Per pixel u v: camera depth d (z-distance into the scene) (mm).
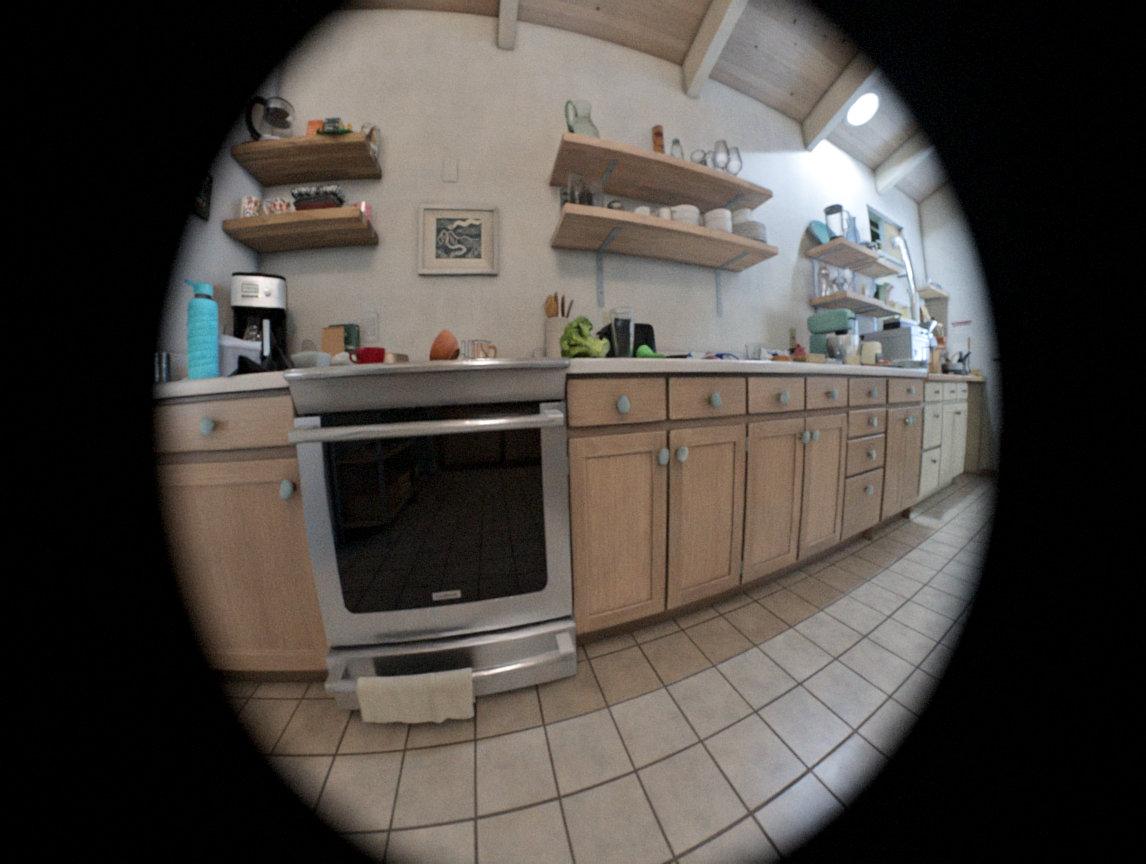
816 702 736
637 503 1040
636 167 1367
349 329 1219
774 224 1934
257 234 983
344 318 1268
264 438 707
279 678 802
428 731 746
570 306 1463
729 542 1168
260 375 682
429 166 1328
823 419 1290
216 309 694
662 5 1354
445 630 825
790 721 702
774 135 1921
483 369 787
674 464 1063
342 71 1158
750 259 1643
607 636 1135
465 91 1343
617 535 1025
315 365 930
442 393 805
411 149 1297
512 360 807
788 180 1969
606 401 980
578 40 1485
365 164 1155
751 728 711
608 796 594
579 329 1077
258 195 1074
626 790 605
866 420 1407
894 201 2462
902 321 1870
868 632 935
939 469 1882
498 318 1468
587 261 1575
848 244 1773
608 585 1027
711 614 1216
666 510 1088
